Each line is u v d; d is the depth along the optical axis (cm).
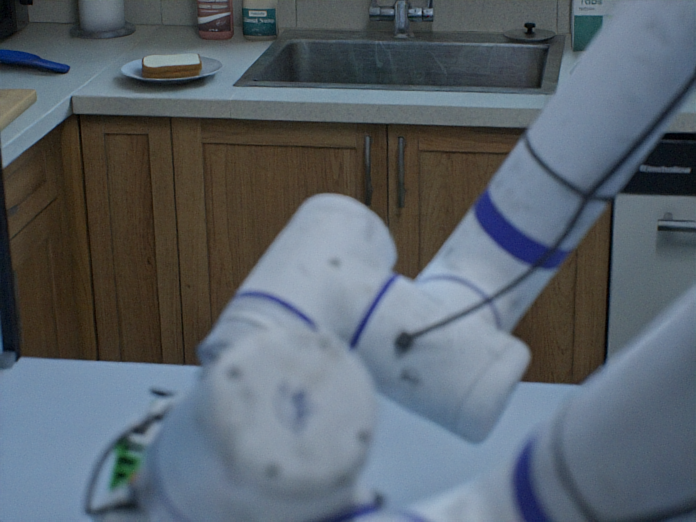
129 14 350.3
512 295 141.7
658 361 76.2
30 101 284.1
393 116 283.2
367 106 283.3
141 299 309.9
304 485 82.6
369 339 131.0
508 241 139.1
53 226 296.0
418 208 292.5
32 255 287.6
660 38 128.1
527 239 138.5
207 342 129.7
